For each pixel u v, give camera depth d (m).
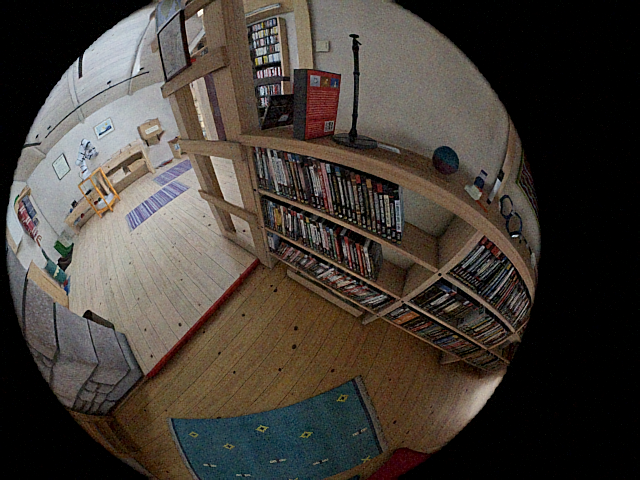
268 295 1.089
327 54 0.534
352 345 0.813
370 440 0.367
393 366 0.669
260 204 0.750
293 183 0.548
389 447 0.267
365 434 0.412
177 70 0.362
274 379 0.739
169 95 0.536
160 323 0.920
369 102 0.635
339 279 0.761
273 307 1.031
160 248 1.386
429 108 0.426
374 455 0.258
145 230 1.597
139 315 0.951
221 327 0.961
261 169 0.595
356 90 0.283
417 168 0.270
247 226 1.463
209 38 0.241
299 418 0.567
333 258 0.683
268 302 1.056
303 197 0.563
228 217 1.272
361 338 0.831
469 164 0.423
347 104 0.723
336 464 0.287
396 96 0.511
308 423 0.539
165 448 0.322
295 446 0.439
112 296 1.051
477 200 0.198
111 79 0.880
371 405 0.544
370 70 0.485
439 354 0.603
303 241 0.747
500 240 0.136
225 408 0.623
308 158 0.443
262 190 0.670
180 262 1.259
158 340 0.839
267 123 0.463
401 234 0.404
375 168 0.313
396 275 0.605
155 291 1.087
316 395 0.653
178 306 1.005
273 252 1.036
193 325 0.918
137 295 1.064
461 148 0.416
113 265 1.292
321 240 0.659
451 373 0.458
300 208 0.654
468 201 0.197
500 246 0.139
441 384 0.445
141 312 0.968
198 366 0.791
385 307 0.653
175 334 0.874
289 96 0.332
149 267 1.246
